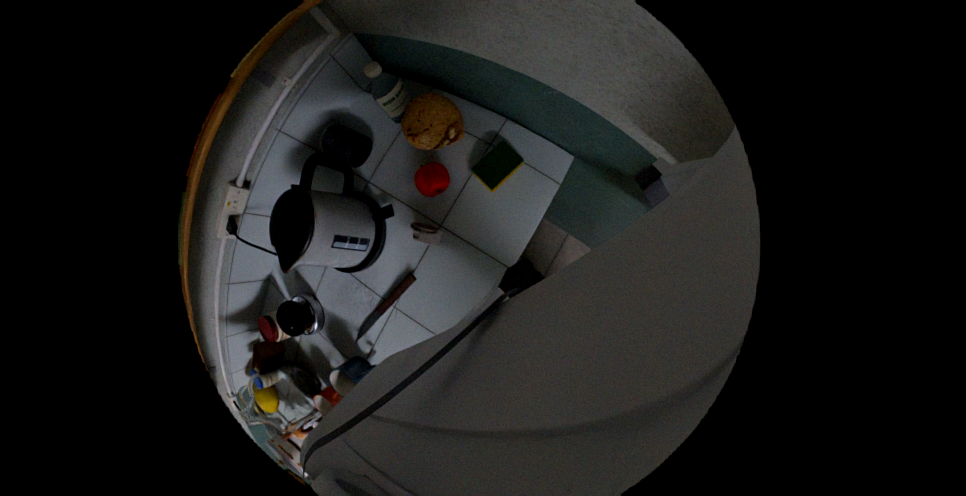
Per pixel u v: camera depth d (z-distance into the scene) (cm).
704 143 19.0
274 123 37.5
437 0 22.8
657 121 24.2
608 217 71.5
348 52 41.8
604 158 44.0
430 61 43.3
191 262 23.9
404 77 56.4
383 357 54.1
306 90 39.3
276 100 33.3
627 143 34.4
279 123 38.4
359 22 33.1
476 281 52.2
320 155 36.9
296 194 33.5
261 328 47.2
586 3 13.3
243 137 30.6
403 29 33.6
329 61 39.0
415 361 7.7
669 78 15.5
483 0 20.5
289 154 46.5
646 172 7.0
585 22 16.7
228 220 33.9
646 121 26.1
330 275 55.9
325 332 56.0
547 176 51.1
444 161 53.5
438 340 7.7
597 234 96.1
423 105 42.7
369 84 56.4
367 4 25.6
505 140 52.2
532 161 51.5
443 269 53.0
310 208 33.3
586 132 40.0
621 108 27.8
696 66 8.6
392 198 54.6
